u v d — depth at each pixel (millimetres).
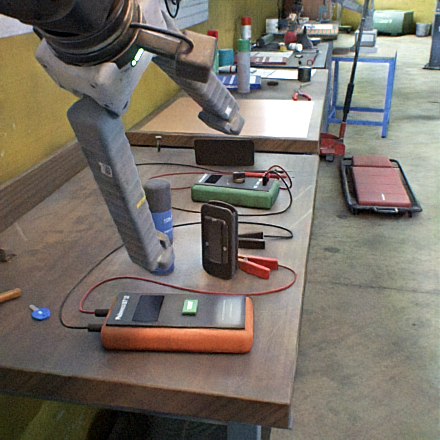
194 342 720
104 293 871
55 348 744
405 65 8556
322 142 4291
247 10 3964
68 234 1068
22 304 844
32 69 1200
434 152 4489
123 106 403
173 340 721
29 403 1286
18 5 290
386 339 2227
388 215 3349
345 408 1879
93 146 437
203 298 781
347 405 1892
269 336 765
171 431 1577
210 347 722
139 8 375
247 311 758
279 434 1776
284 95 2236
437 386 1974
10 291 849
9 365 713
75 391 704
